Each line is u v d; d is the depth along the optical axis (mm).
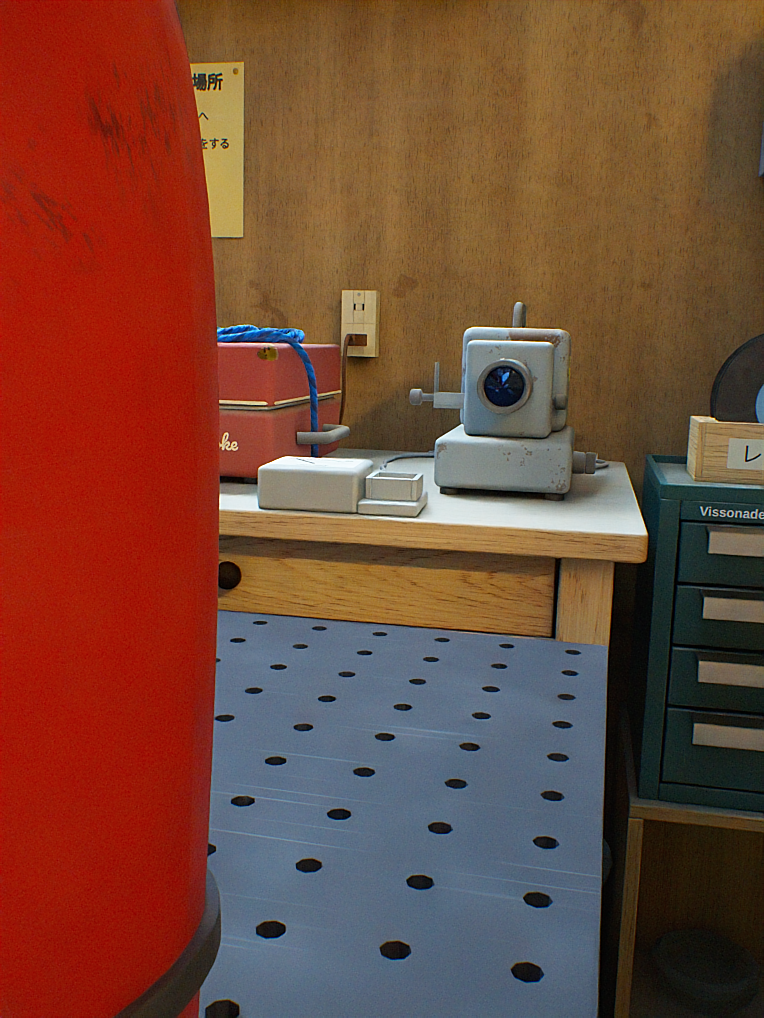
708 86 1285
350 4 1359
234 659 734
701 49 1280
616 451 1383
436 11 1338
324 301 1432
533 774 551
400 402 1434
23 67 113
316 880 438
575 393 1382
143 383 123
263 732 600
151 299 127
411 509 893
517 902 425
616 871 1258
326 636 797
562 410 1095
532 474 1003
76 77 120
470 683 696
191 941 132
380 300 1416
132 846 115
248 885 432
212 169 1431
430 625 937
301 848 465
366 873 445
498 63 1333
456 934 401
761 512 1041
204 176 160
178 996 122
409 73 1358
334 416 1296
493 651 769
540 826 492
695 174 1305
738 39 1270
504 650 773
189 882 131
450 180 1370
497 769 557
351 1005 356
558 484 1000
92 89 123
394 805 510
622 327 1355
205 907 144
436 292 1398
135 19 138
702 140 1297
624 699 1438
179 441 130
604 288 1352
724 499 1047
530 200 1353
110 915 112
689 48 1283
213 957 136
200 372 141
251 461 1051
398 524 885
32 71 114
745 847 1414
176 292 134
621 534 847
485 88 1341
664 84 1296
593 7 1298
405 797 520
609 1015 1225
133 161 128
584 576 885
